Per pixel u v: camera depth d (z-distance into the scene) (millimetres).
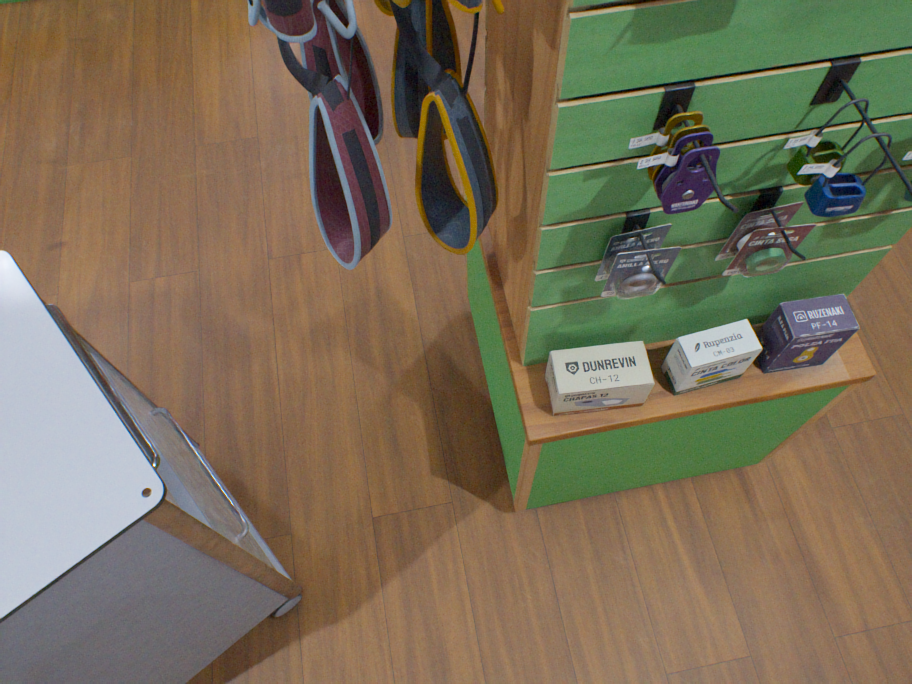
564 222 869
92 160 2167
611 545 1654
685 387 1169
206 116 2241
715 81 698
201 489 1256
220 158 2167
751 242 895
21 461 845
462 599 1604
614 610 1592
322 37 833
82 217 2074
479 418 1793
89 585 883
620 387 1099
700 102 717
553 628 1576
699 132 674
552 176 776
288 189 2113
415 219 2062
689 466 1556
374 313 1928
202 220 2066
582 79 659
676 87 692
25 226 2061
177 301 1948
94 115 2246
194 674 1450
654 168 741
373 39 2386
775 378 1206
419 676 1536
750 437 1436
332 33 825
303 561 1643
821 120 781
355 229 836
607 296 1053
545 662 1546
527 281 1025
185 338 1898
